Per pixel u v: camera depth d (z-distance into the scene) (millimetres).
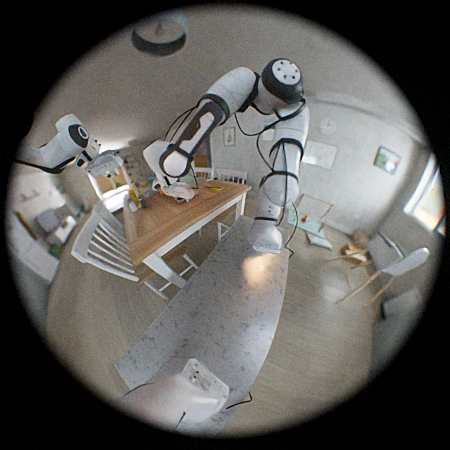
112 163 223
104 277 601
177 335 174
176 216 383
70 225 1013
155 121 1580
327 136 777
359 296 361
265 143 1506
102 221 399
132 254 218
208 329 203
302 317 456
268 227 402
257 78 98
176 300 272
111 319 318
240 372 90
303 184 1478
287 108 135
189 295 294
